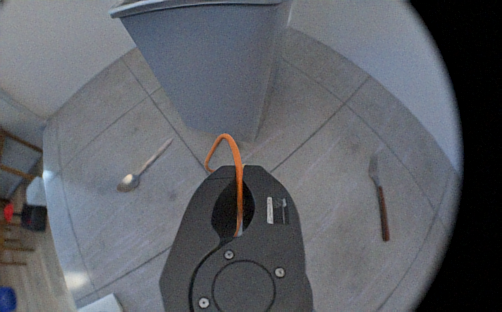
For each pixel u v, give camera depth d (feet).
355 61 1.259
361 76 1.206
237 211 0.544
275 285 0.170
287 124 1.188
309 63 1.377
